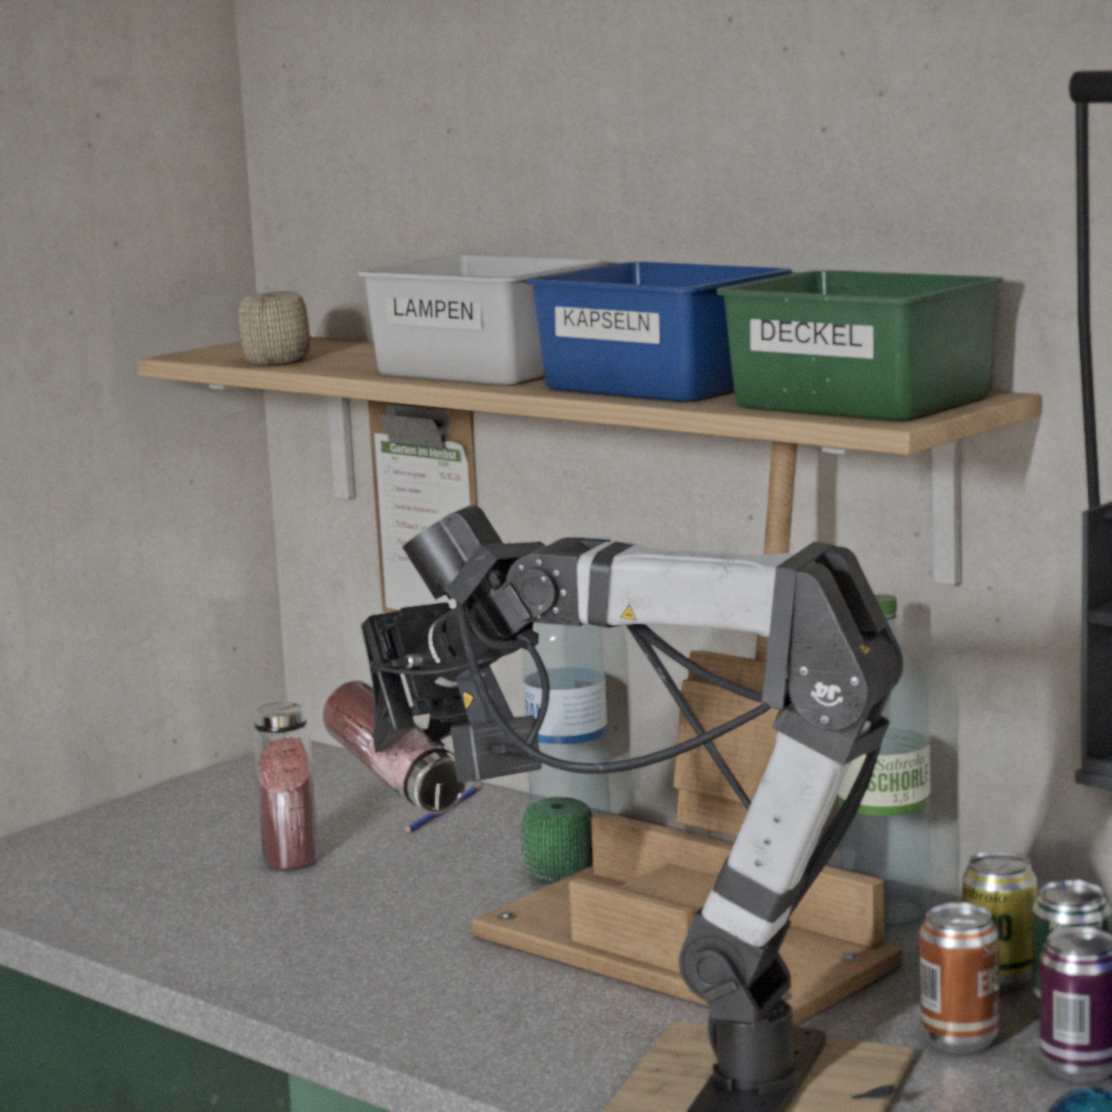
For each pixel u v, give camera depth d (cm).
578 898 224.1
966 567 229.9
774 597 180.6
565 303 231.3
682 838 234.2
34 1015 272.7
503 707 198.2
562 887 240.1
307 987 223.1
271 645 298.7
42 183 265.2
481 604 194.2
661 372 225.2
